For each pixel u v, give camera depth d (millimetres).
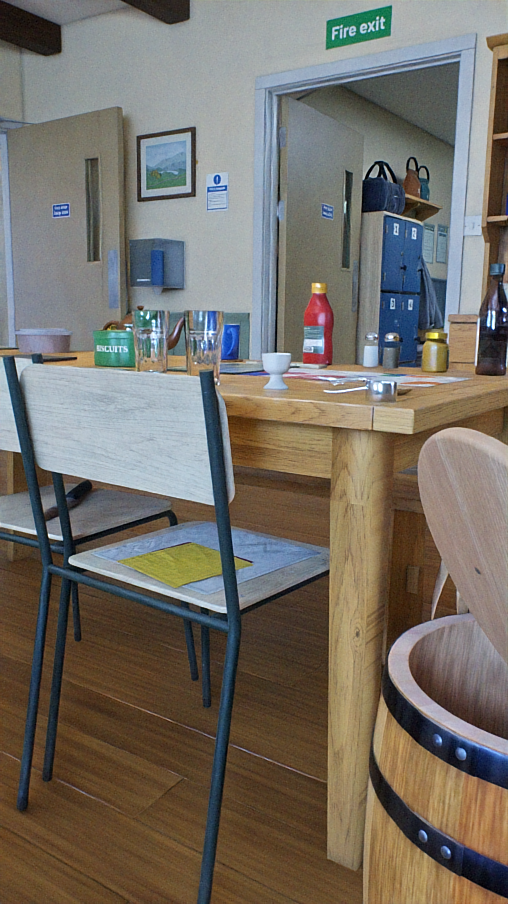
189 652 1839
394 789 823
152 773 1490
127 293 4649
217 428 999
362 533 1139
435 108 5621
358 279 4997
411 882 794
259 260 4069
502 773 714
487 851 725
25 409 1284
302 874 1228
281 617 2271
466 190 3419
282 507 3586
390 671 875
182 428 1061
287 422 1201
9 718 1687
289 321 4255
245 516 3413
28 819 1353
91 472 1221
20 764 1516
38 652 1354
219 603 1142
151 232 4480
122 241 4389
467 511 863
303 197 4252
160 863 1249
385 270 4962
